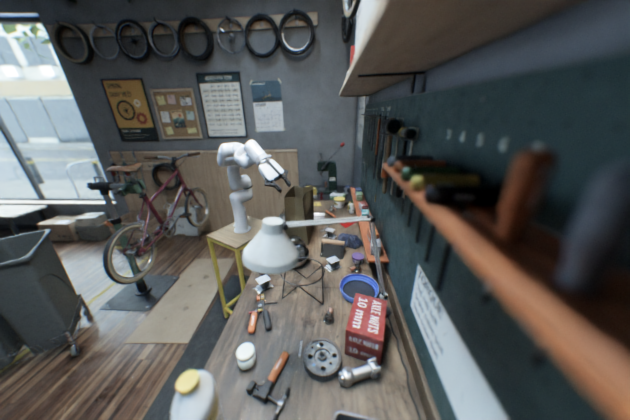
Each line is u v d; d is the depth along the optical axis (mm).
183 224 3504
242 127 2955
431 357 625
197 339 1896
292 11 2353
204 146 3104
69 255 3133
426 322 656
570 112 272
